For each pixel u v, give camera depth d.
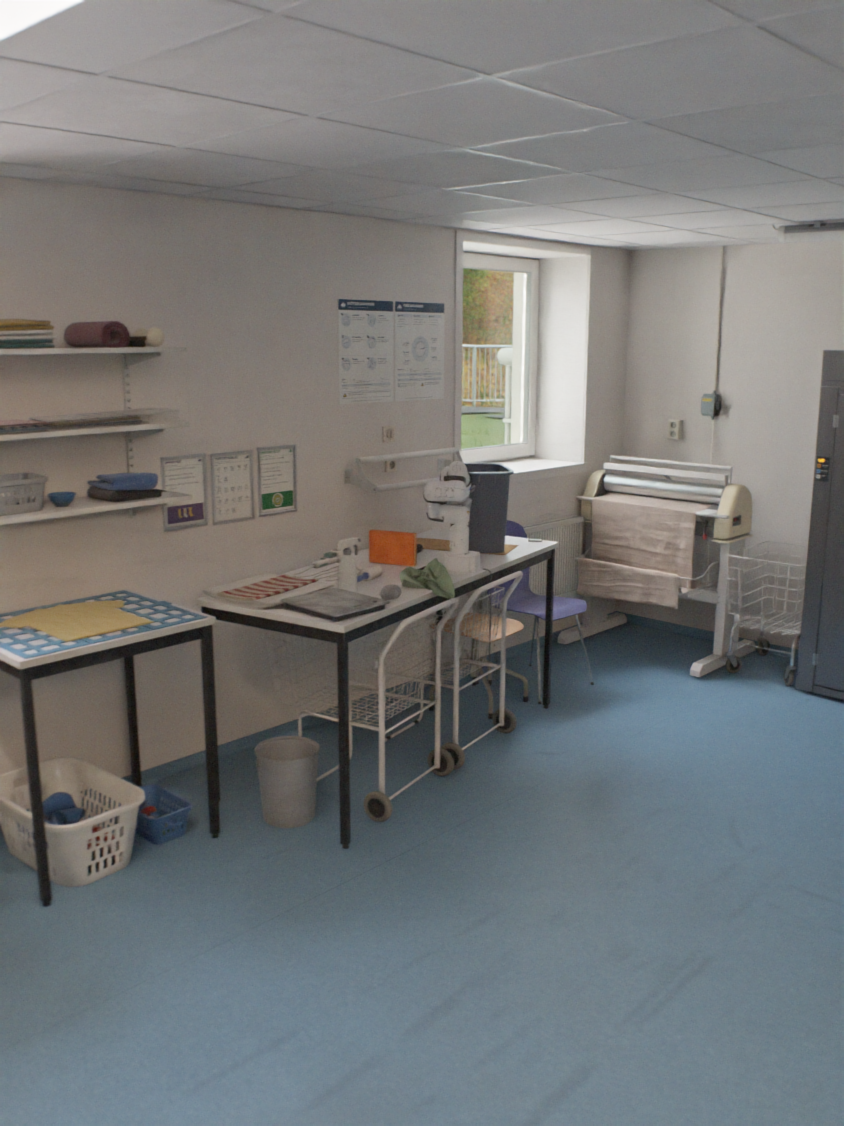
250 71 2.140
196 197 4.024
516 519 5.889
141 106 2.453
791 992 2.887
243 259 4.254
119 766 4.174
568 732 4.873
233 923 3.247
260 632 4.621
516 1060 2.618
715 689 5.476
